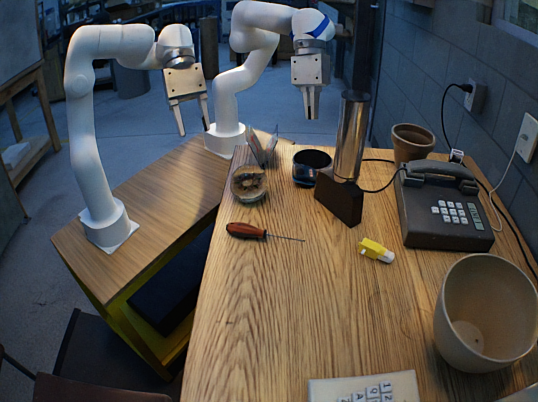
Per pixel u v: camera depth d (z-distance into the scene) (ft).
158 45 2.081
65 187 6.340
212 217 3.021
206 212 2.923
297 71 2.378
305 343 1.408
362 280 1.699
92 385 1.765
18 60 5.030
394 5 5.197
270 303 1.587
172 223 2.798
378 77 6.815
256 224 2.037
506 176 2.444
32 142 7.246
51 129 7.240
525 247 1.826
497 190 2.606
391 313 1.524
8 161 6.033
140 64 2.098
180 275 3.646
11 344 3.098
